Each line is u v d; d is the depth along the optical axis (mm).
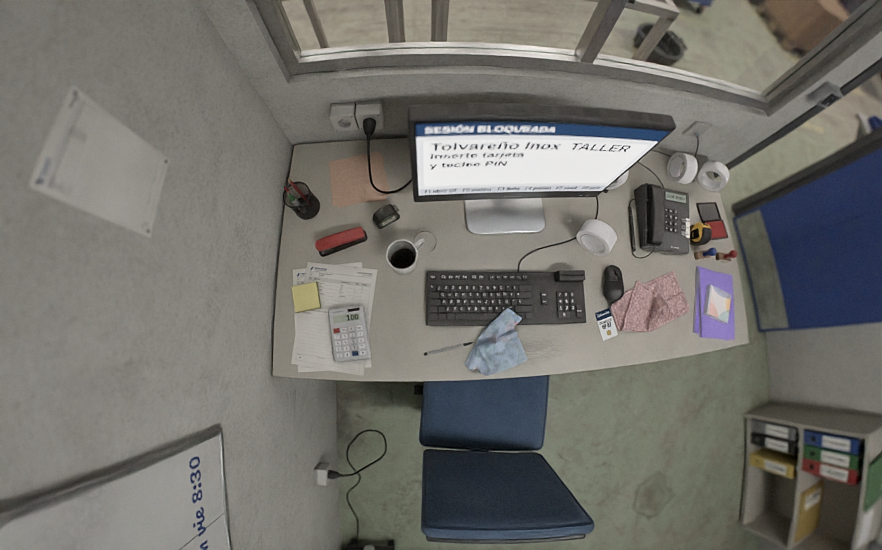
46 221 240
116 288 347
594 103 795
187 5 428
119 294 352
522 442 977
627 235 874
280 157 918
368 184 923
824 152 1832
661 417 1368
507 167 651
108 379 315
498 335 785
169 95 433
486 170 662
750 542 1071
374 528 1272
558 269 852
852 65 392
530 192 784
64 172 259
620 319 805
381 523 1279
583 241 850
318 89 759
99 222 319
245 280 721
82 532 199
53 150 240
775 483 1117
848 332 881
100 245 321
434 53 690
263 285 814
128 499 285
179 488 389
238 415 632
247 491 606
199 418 497
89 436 264
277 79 707
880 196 668
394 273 858
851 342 856
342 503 1308
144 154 394
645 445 1333
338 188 922
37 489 173
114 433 305
